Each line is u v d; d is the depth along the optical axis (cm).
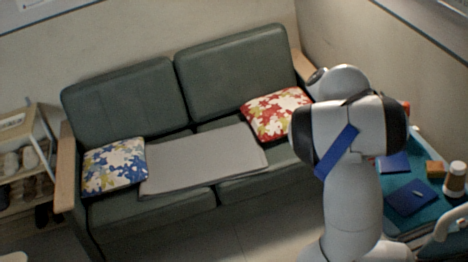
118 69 252.5
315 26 234.6
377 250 93.9
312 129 81.7
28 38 230.3
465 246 111.6
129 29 241.9
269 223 245.5
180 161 228.9
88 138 241.0
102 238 211.0
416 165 141.7
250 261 228.0
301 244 229.8
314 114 82.5
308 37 251.6
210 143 235.6
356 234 82.8
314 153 82.1
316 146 81.8
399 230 123.7
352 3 181.8
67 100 230.7
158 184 218.1
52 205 268.1
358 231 82.3
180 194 213.1
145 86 236.3
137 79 233.9
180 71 238.1
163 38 249.3
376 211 81.0
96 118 237.6
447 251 112.3
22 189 278.1
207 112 249.0
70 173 215.7
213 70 240.3
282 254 227.3
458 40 120.6
